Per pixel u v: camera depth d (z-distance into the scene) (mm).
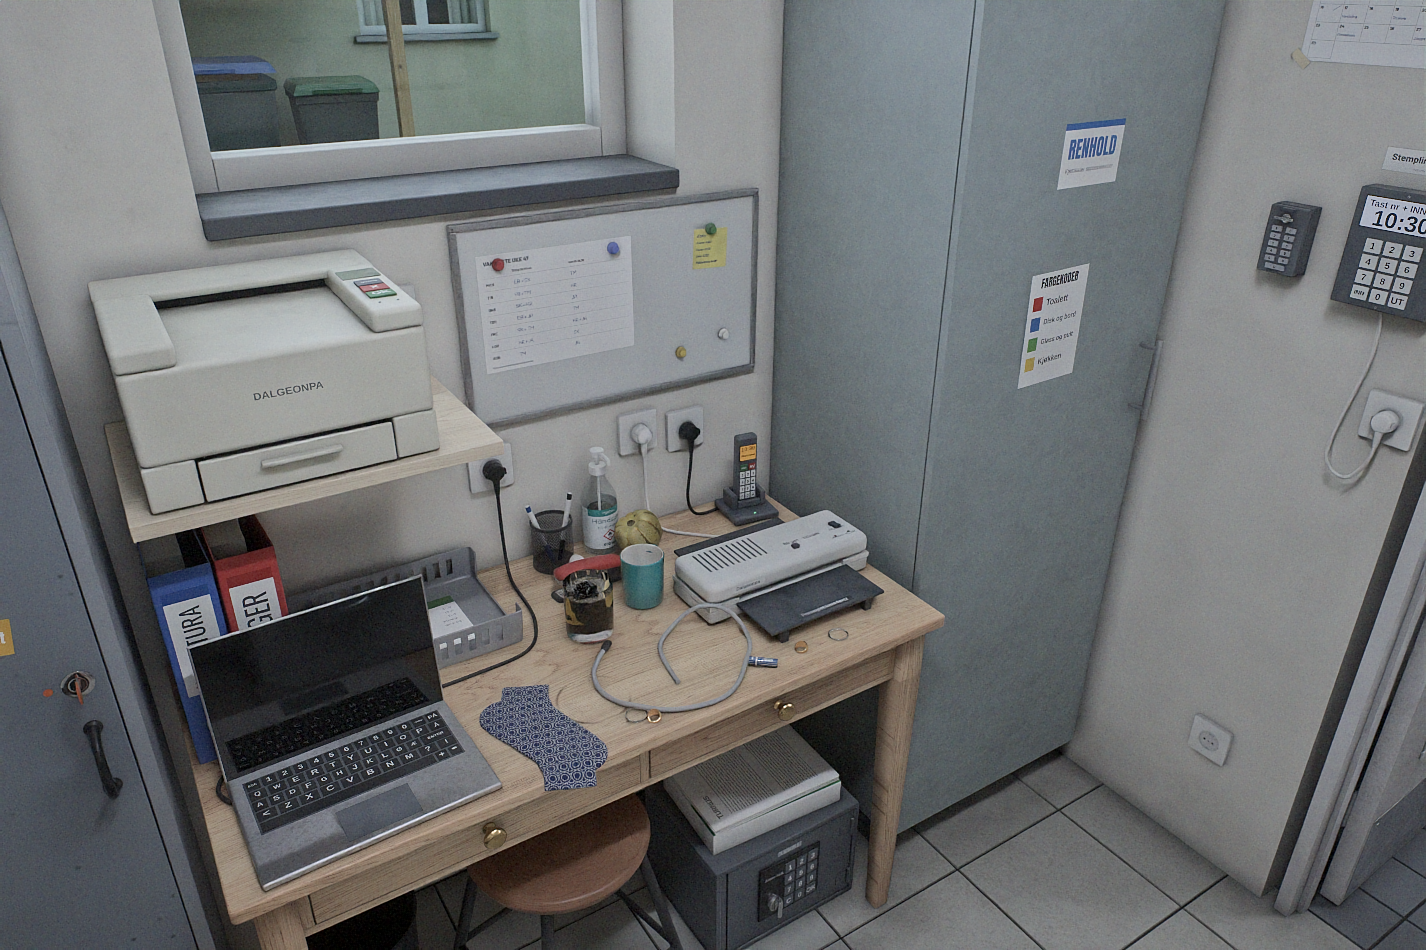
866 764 2218
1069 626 2276
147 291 1357
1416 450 1699
